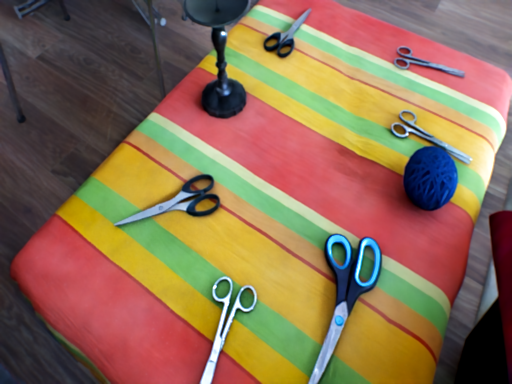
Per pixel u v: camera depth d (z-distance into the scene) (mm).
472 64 847
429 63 837
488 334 810
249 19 934
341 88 814
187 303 560
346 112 777
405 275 584
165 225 628
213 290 565
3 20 1752
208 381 499
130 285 575
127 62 1597
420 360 522
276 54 864
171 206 641
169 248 606
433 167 592
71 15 1773
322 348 522
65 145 1358
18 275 597
